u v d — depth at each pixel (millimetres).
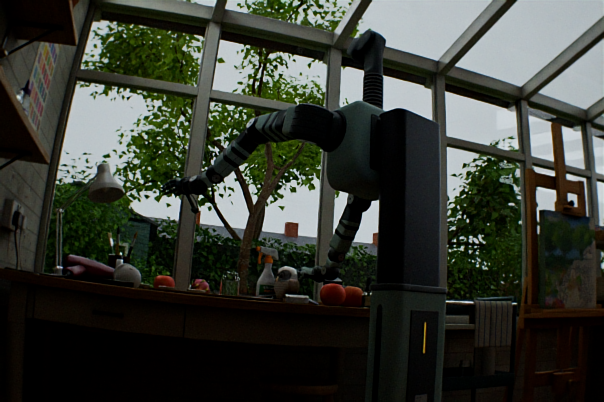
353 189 1419
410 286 1169
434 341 1194
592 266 2289
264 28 2432
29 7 1058
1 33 1067
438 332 1211
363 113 1352
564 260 2225
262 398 1610
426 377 1158
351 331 1563
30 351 1760
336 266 1863
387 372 1112
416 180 1267
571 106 3092
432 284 1244
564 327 2197
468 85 2852
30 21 1122
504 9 2227
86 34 2136
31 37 1203
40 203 1876
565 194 2368
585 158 3113
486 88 2864
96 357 1852
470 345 2430
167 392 1917
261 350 2087
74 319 1292
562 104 3061
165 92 2242
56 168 1991
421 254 1235
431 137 1335
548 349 2600
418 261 1224
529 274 2238
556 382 2119
